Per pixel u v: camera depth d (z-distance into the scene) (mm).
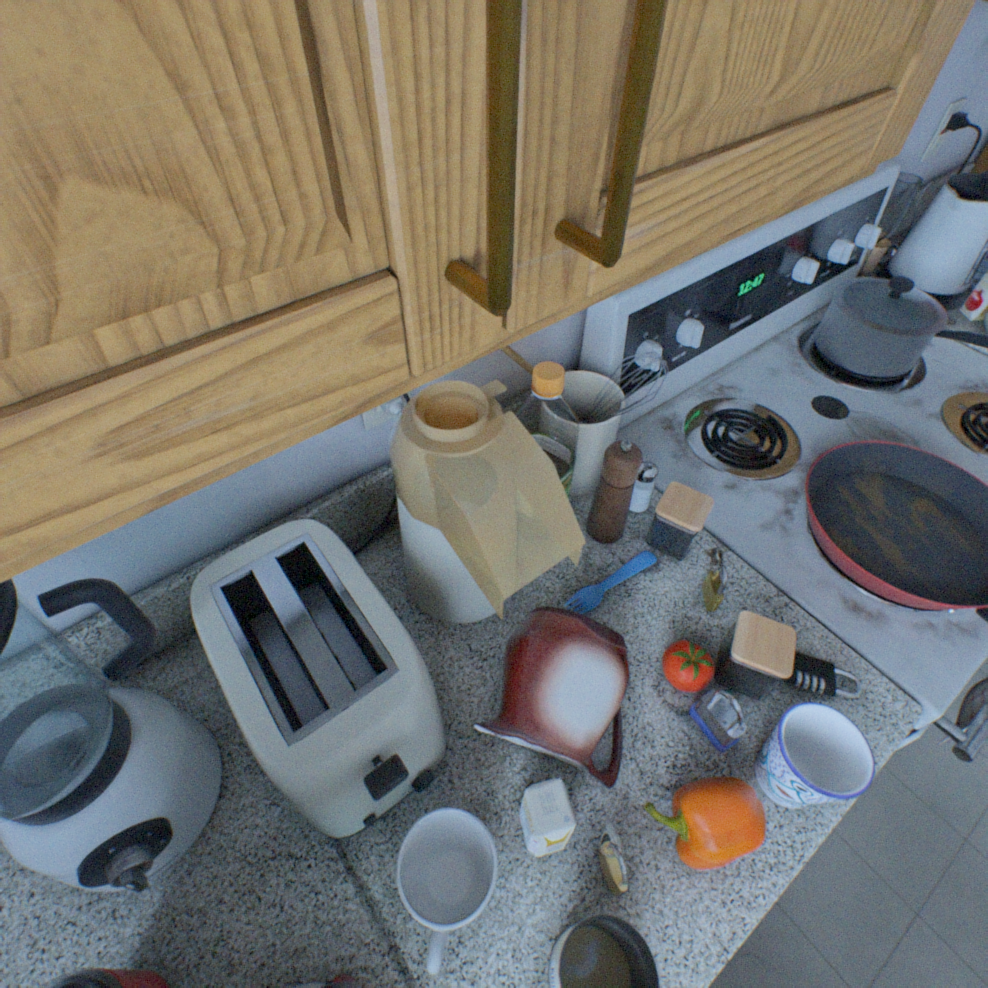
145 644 458
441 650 714
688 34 238
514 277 259
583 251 248
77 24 129
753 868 566
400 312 231
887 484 877
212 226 171
